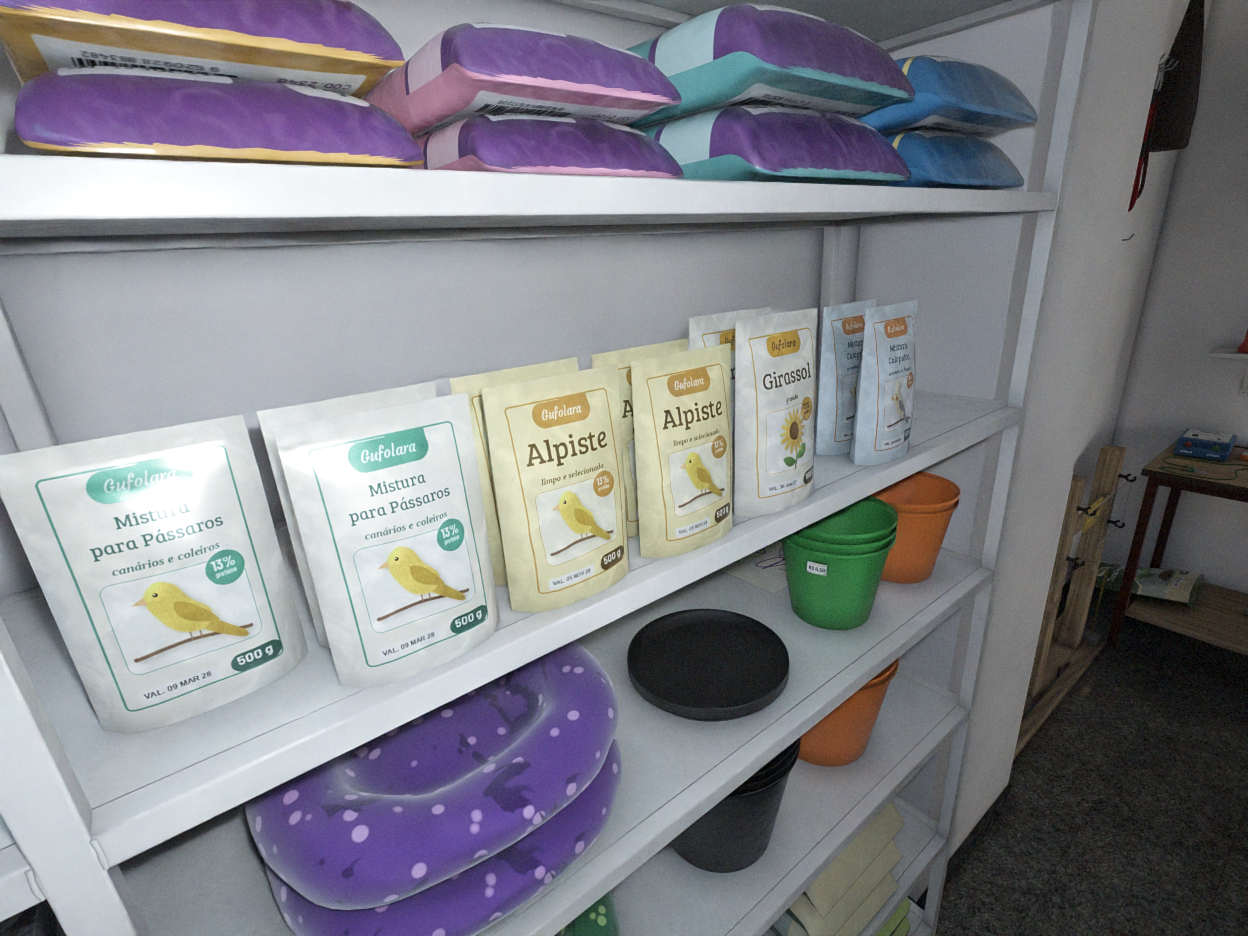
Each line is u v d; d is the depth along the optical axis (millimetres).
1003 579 1479
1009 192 806
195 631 401
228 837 675
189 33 290
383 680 428
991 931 1652
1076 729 2301
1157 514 2957
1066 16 998
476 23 406
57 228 454
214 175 291
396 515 410
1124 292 2577
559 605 510
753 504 661
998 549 1109
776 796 887
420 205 352
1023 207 842
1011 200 815
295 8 325
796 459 669
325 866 481
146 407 626
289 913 538
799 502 693
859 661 901
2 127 521
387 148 359
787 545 968
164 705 398
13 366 533
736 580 1139
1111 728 2297
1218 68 2437
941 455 866
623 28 858
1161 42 1291
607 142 475
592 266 918
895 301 1289
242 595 414
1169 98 2107
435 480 426
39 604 564
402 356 775
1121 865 1803
